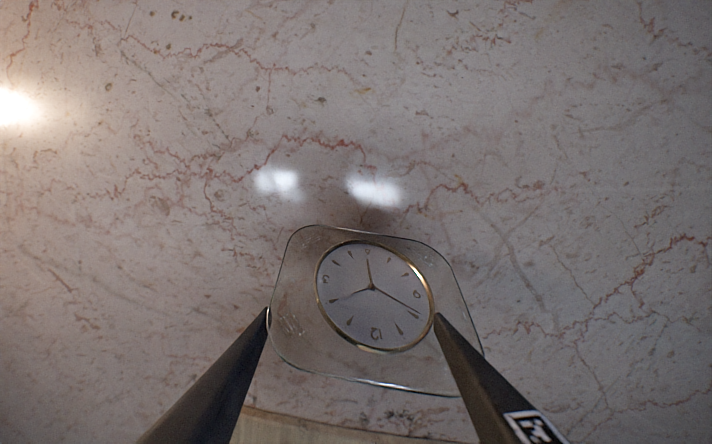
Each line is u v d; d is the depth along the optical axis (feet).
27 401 0.961
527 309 0.621
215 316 0.762
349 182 0.671
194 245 0.754
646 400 0.579
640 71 0.535
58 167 0.816
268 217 0.712
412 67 0.626
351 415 0.720
